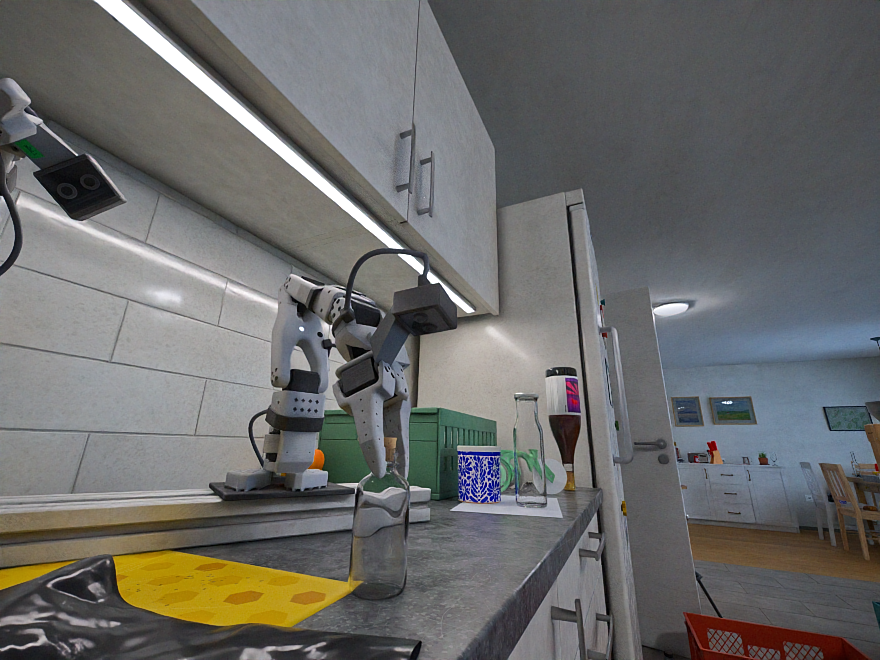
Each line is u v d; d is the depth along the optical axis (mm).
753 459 5768
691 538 4613
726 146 1794
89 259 561
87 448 533
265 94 492
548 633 397
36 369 496
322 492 419
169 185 672
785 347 5139
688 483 5716
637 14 1260
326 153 590
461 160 1084
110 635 177
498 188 2119
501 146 1824
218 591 249
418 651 180
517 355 1210
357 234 815
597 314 1213
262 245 845
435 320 308
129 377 589
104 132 559
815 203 2186
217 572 285
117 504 332
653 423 2266
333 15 597
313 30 548
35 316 501
